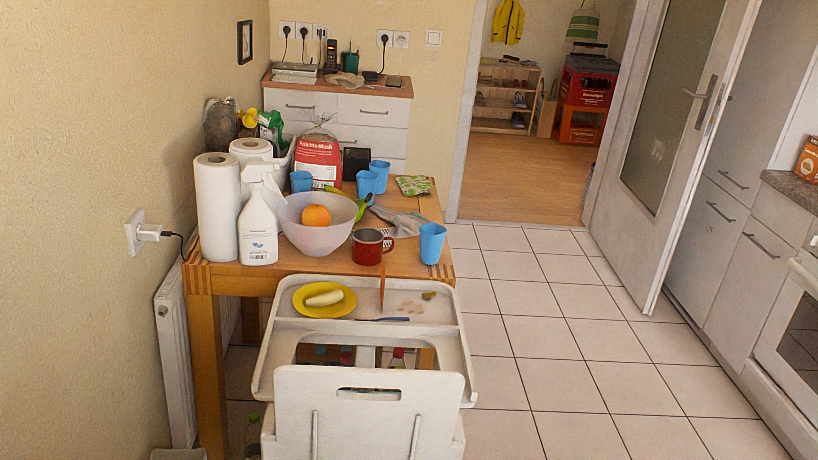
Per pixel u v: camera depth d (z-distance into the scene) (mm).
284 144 1921
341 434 1049
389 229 1724
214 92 1954
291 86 2728
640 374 2411
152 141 1409
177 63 1558
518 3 4905
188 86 1666
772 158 2189
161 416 1602
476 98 5198
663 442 2089
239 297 2306
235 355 2290
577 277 3062
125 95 1235
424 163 3320
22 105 867
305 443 1061
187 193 1718
